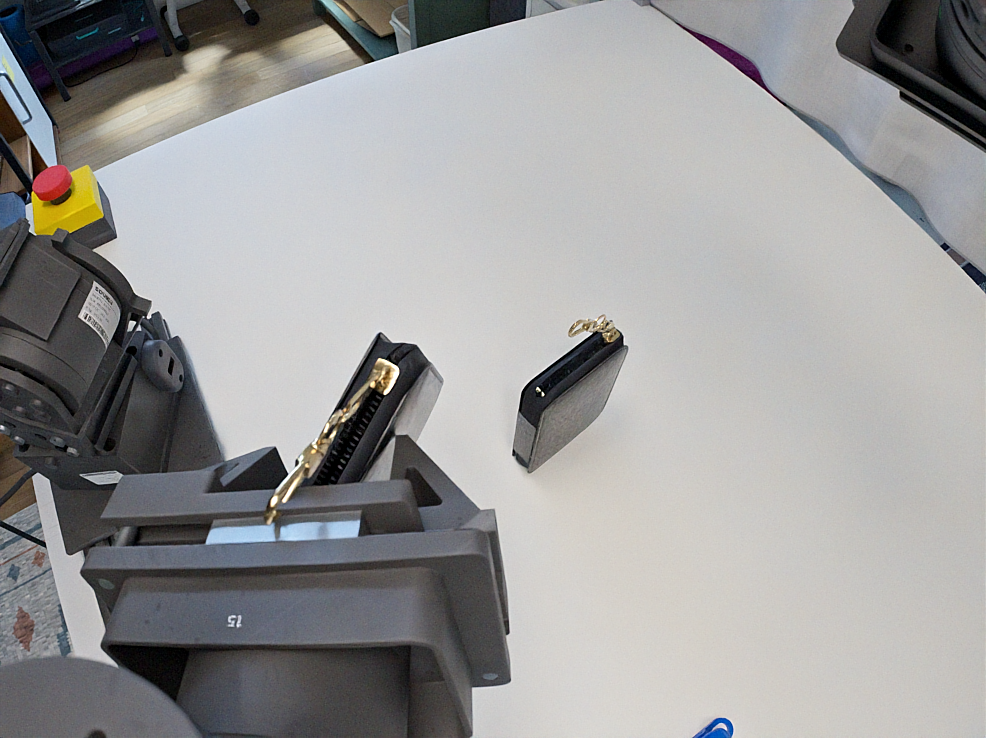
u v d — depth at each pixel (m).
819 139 0.660
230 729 0.106
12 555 1.217
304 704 0.113
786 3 0.626
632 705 0.369
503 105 0.664
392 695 0.130
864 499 0.440
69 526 0.389
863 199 0.611
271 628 0.122
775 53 0.673
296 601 0.127
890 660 0.377
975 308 0.541
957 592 0.400
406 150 0.622
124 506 0.149
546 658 0.384
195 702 0.113
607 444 0.462
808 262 0.560
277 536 0.140
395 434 0.200
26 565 1.209
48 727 0.056
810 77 0.644
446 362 0.495
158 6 2.370
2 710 0.057
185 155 0.621
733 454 0.459
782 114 0.680
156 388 0.409
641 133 0.646
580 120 0.654
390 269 0.542
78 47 1.999
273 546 0.135
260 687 0.114
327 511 0.145
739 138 0.650
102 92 2.114
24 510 1.277
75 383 0.281
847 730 0.354
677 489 0.444
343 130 0.639
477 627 0.149
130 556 0.135
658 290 0.536
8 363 0.257
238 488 0.171
